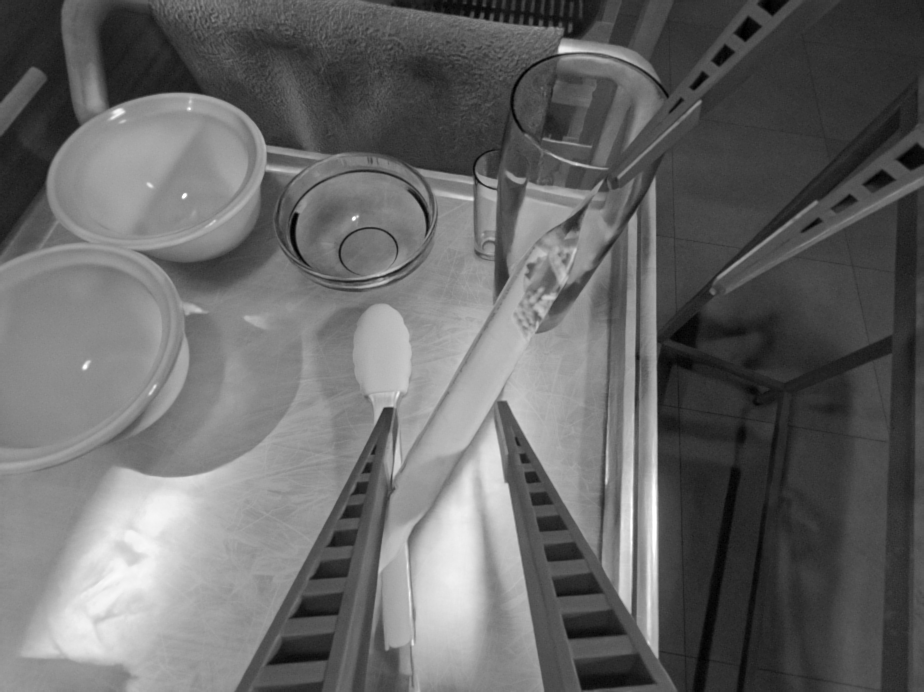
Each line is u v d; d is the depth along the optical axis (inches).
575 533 4.15
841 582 41.80
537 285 5.42
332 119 15.97
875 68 72.42
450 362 12.93
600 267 14.48
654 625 7.97
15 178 18.11
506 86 13.60
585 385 12.84
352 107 15.28
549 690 3.41
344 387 12.49
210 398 12.20
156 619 10.13
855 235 58.43
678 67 70.32
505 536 11.15
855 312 53.71
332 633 3.35
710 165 62.25
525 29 12.63
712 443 46.53
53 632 9.95
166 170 13.94
